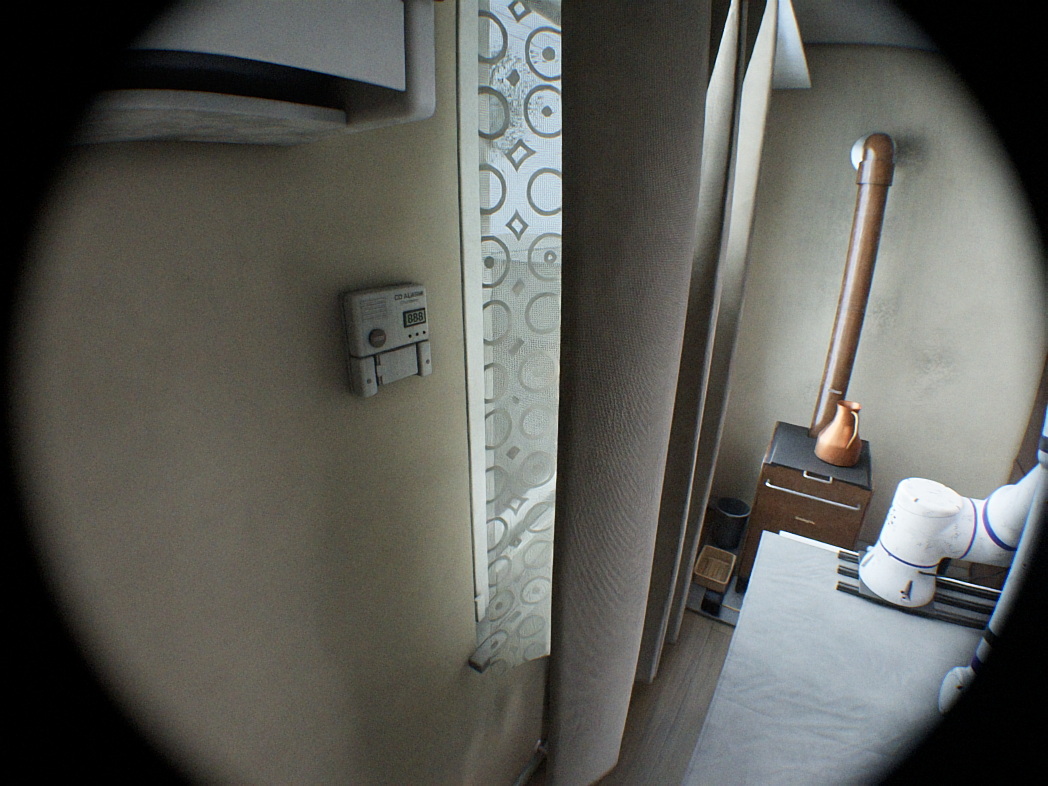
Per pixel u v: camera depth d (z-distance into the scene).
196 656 0.429
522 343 0.692
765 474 1.911
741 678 0.919
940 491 1.033
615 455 0.479
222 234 0.387
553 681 0.561
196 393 0.396
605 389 0.449
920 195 1.826
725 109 0.502
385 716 0.714
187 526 0.407
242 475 0.448
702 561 2.366
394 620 0.691
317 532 0.541
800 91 1.966
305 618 0.546
